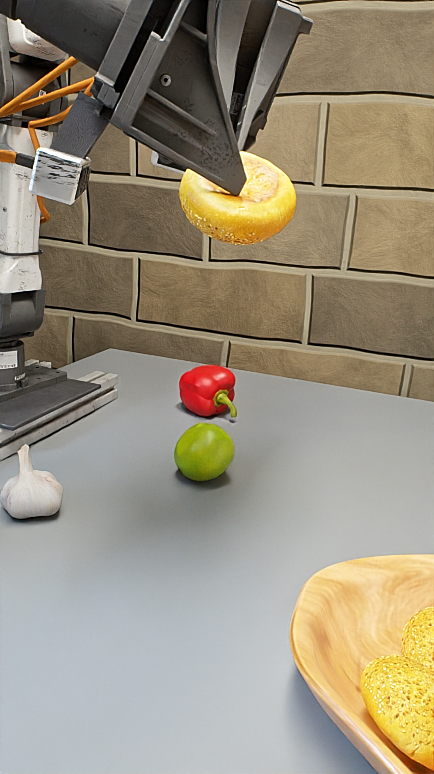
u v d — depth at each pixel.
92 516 0.643
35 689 0.421
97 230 1.352
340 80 1.103
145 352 1.386
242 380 1.141
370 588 0.481
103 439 0.838
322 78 1.113
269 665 0.456
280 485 0.739
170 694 0.424
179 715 0.408
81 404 0.916
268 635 0.487
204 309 1.309
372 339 1.199
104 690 0.424
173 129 0.357
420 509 0.703
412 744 0.339
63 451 0.793
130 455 0.794
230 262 1.262
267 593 0.538
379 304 1.177
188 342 1.341
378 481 0.767
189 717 0.407
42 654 0.452
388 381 1.208
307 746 0.391
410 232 1.126
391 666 0.370
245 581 0.552
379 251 1.153
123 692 0.423
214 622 0.497
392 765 0.317
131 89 0.331
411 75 1.062
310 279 1.212
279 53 0.457
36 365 0.952
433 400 1.187
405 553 0.613
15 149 0.710
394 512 0.693
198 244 1.277
